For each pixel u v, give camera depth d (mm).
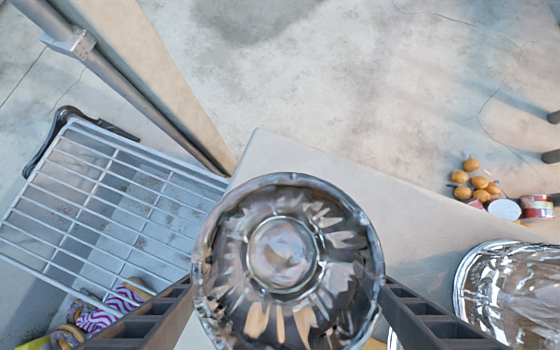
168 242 755
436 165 1088
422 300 84
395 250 244
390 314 87
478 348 62
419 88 1186
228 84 1203
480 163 1088
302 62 1230
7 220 505
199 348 224
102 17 281
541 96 1167
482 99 1167
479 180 1015
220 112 1166
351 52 1242
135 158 769
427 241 246
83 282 729
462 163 1089
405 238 247
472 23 1278
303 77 1208
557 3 1304
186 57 1246
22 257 561
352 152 1108
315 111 1161
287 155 270
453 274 238
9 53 1264
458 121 1140
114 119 1163
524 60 1218
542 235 247
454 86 1186
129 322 73
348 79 1203
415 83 1193
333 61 1230
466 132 1126
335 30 1277
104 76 354
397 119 1146
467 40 1252
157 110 493
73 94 1199
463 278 232
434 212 253
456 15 1292
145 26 342
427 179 1072
